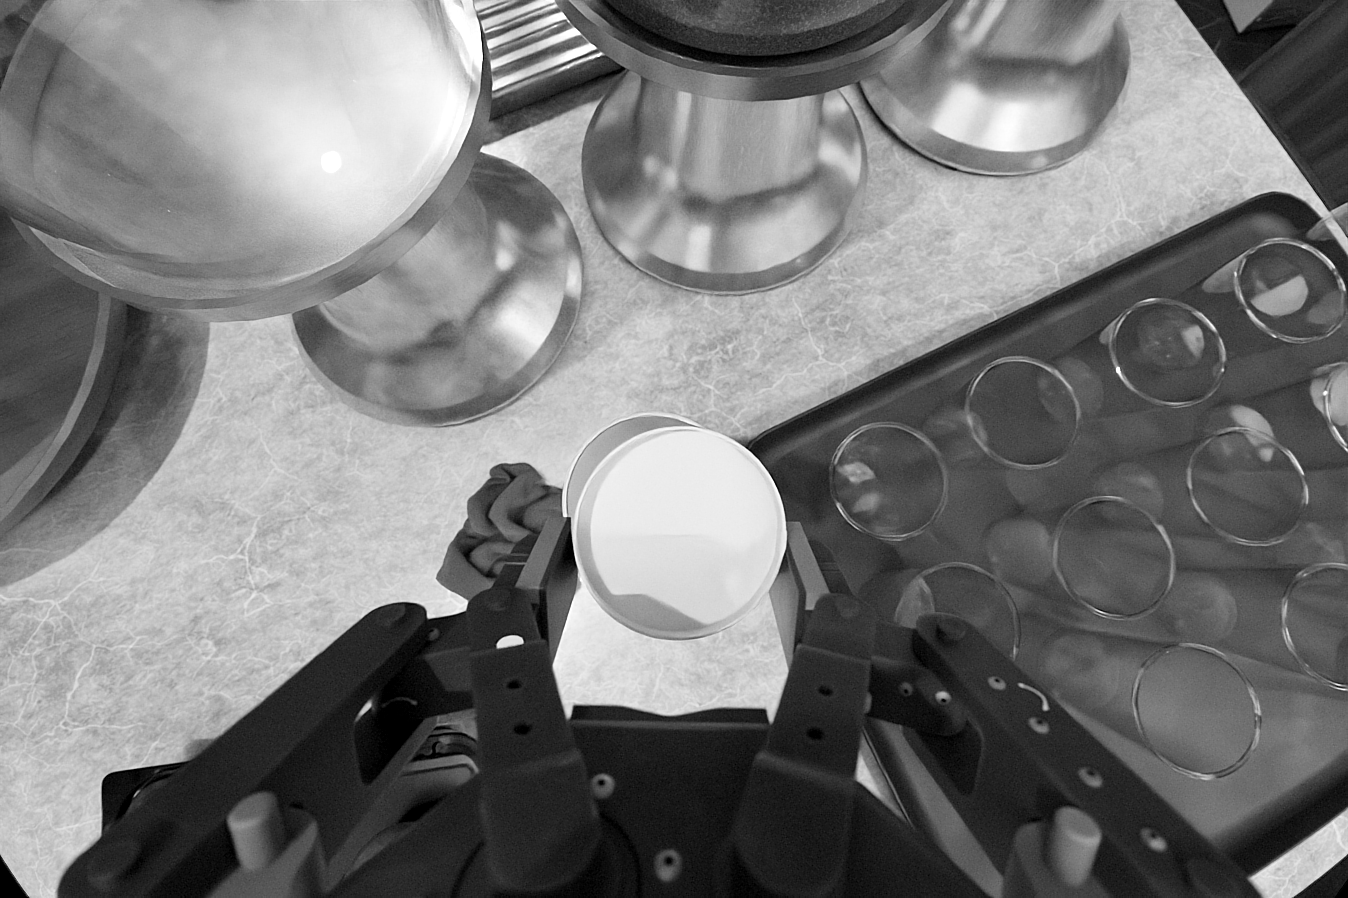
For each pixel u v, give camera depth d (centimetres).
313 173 23.7
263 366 42.0
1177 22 47.0
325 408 41.4
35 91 24.3
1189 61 46.3
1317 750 36.6
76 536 39.8
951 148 43.0
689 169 36.6
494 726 8.0
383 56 24.8
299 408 41.4
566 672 38.1
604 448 15.7
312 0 25.3
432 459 40.7
